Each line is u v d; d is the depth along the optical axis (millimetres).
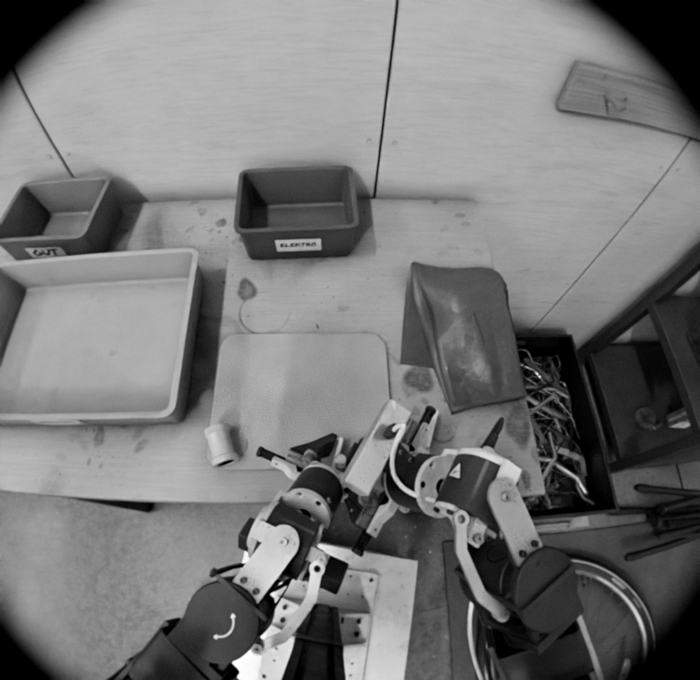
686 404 921
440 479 353
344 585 738
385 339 629
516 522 275
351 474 329
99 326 626
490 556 304
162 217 745
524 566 262
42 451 532
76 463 526
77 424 539
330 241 659
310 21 491
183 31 491
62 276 640
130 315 637
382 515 375
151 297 654
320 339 621
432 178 747
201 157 692
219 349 614
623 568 1154
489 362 583
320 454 499
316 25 496
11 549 1143
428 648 1068
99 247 672
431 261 704
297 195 737
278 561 308
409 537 1215
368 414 565
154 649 284
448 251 716
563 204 799
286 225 734
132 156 679
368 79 571
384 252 712
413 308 656
